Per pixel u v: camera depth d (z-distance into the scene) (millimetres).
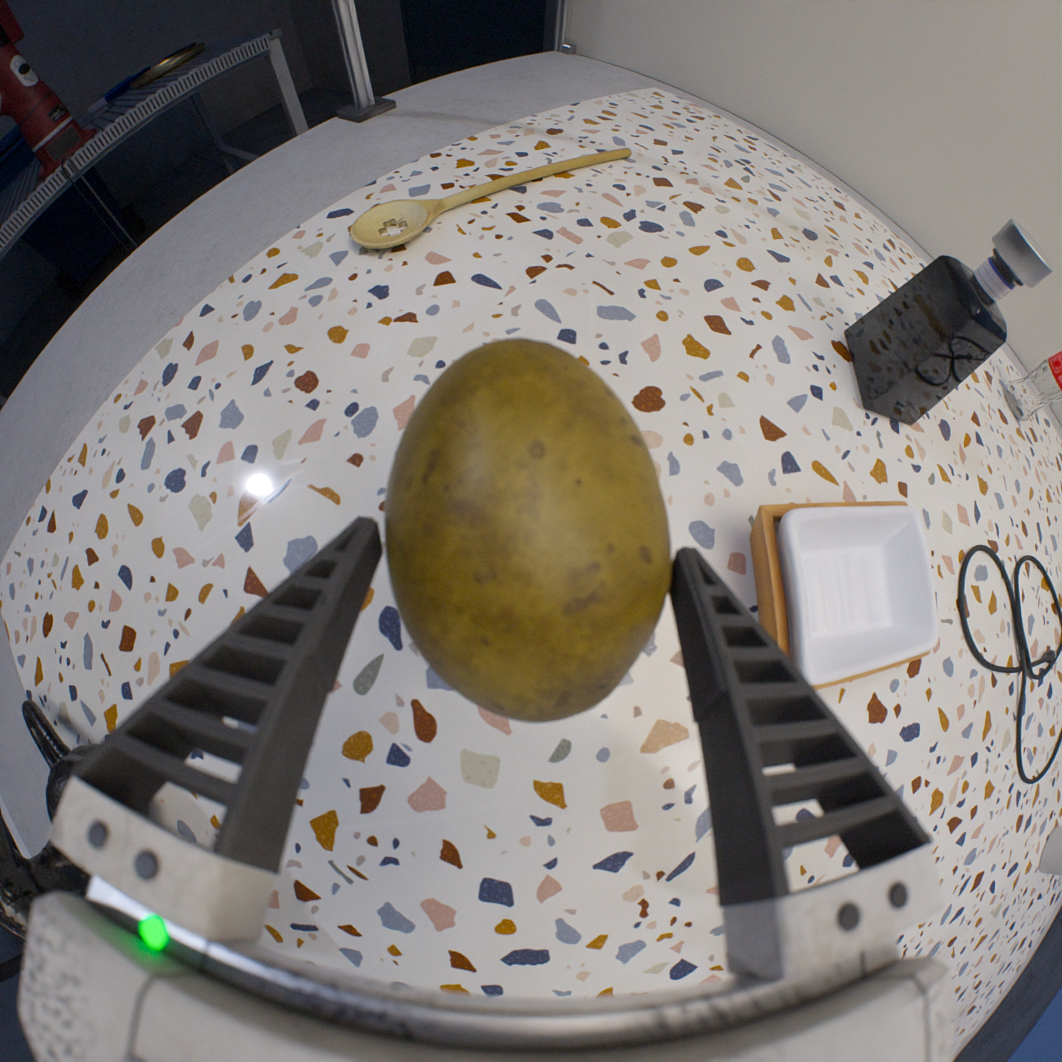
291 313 255
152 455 226
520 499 70
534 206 289
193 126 1410
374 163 310
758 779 51
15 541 202
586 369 88
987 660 210
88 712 178
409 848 179
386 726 195
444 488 73
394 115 344
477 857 180
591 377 87
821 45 213
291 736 56
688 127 356
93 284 1270
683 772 194
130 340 253
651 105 370
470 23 1007
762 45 264
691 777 193
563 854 182
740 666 71
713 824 58
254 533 216
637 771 194
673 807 189
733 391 250
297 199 295
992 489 249
